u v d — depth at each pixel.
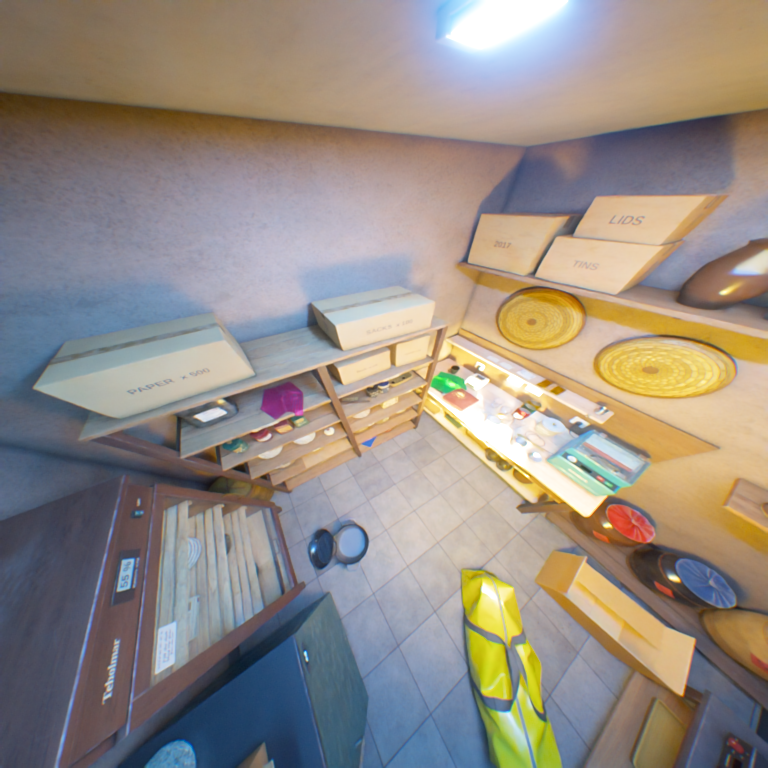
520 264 1.116
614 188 0.922
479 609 1.270
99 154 0.540
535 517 1.840
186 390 0.761
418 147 0.856
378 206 0.941
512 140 0.937
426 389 1.783
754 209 0.714
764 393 0.880
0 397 0.789
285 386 1.270
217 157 0.633
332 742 0.776
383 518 1.852
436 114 0.616
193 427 1.056
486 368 2.042
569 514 1.798
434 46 0.335
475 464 2.209
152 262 0.726
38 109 0.468
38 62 0.351
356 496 1.993
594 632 1.278
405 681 1.228
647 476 1.400
